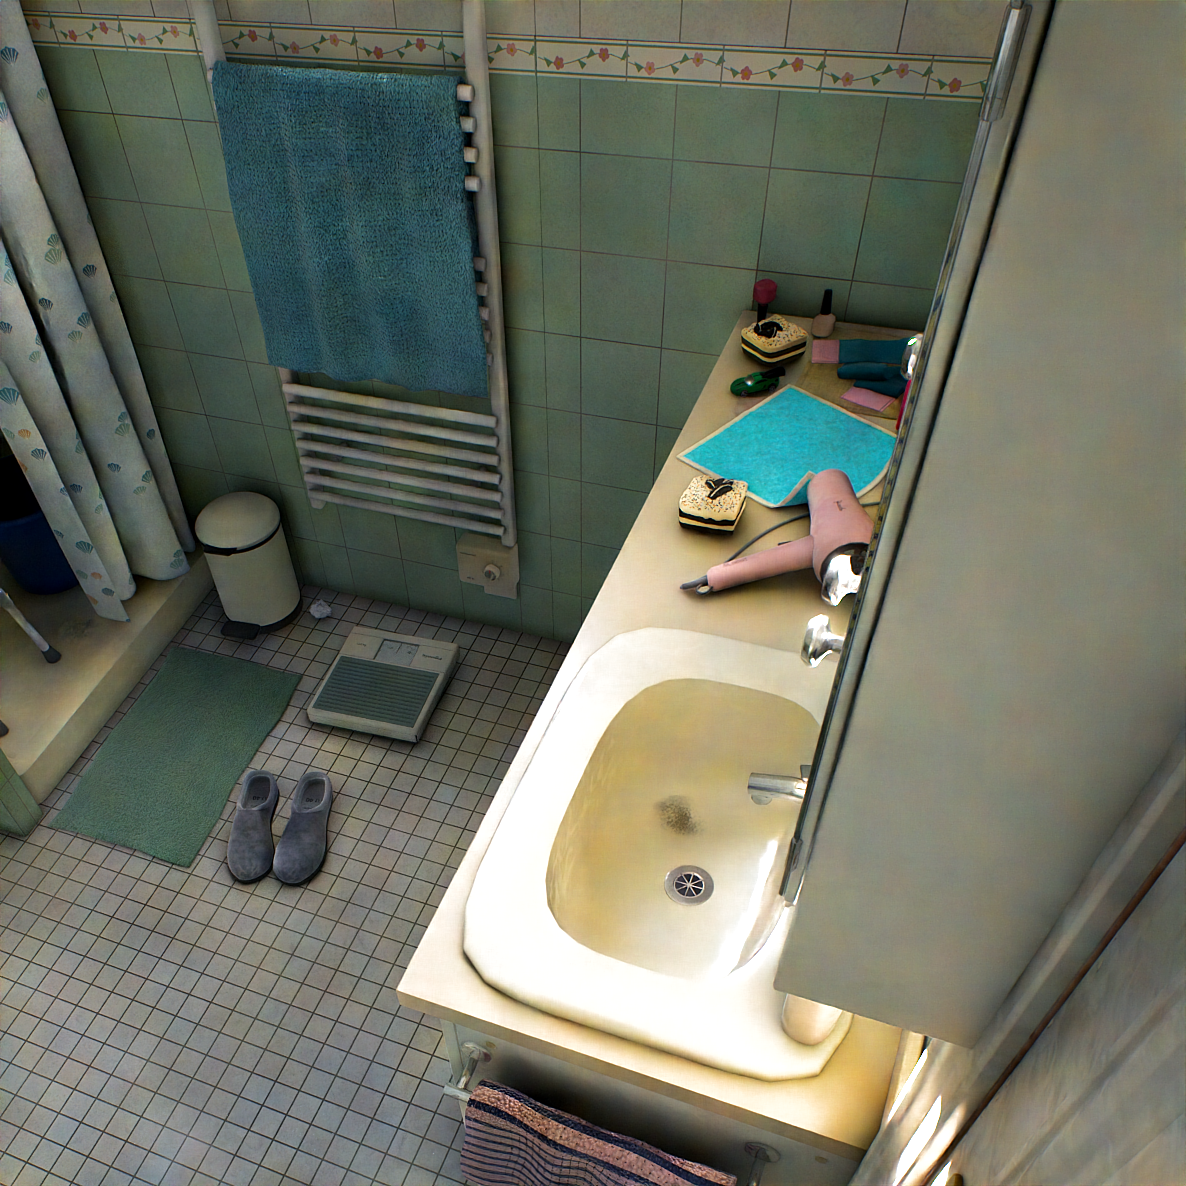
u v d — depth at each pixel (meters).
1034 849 0.552
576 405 2.075
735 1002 1.058
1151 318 0.350
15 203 1.944
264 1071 2.008
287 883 2.234
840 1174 1.058
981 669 0.480
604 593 1.432
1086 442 0.388
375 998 2.075
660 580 1.437
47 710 2.529
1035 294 0.358
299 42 1.757
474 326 1.926
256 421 2.427
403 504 2.446
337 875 2.251
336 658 2.551
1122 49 0.302
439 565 2.551
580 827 1.280
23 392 2.180
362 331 2.029
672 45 1.557
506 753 2.401
